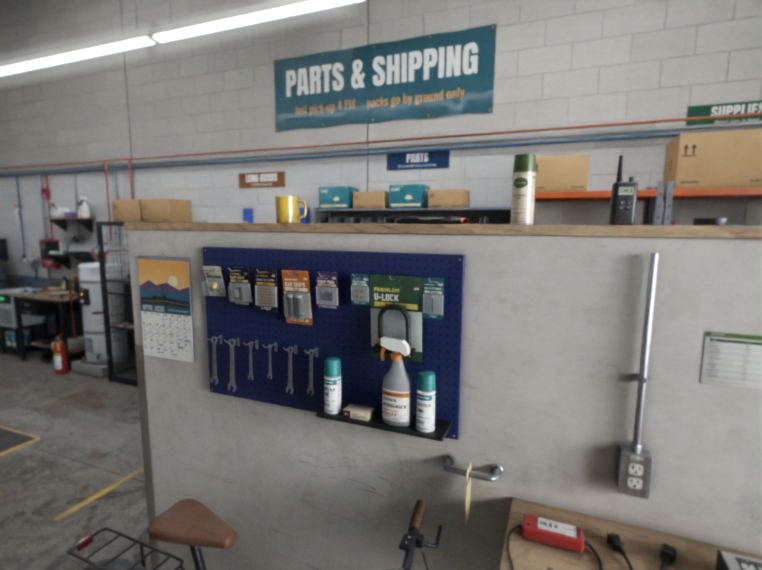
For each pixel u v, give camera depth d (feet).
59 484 10.047
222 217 16.102
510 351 4.205
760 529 3.609
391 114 13.129
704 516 3.753
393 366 4.308
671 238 3.587
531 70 11.551
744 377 3.514
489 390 4.333
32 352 20.291
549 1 11.190
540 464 4.234
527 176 4.038
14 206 20.749
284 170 14.834
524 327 4.126
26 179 20.163
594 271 3.837
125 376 16.619
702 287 3.549
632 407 3.859
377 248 4.599
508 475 4.370
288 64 14.213
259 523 5.742
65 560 7.785
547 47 11.339
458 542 4.675
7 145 20.376
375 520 5.043
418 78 12.686
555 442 4.152
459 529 4.651
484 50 11.901
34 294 18.445
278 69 14.404
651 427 3.822
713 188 9.166
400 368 4.283
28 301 18.319
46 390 15.689
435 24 12.336
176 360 5.944
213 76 15.454
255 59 14.714
